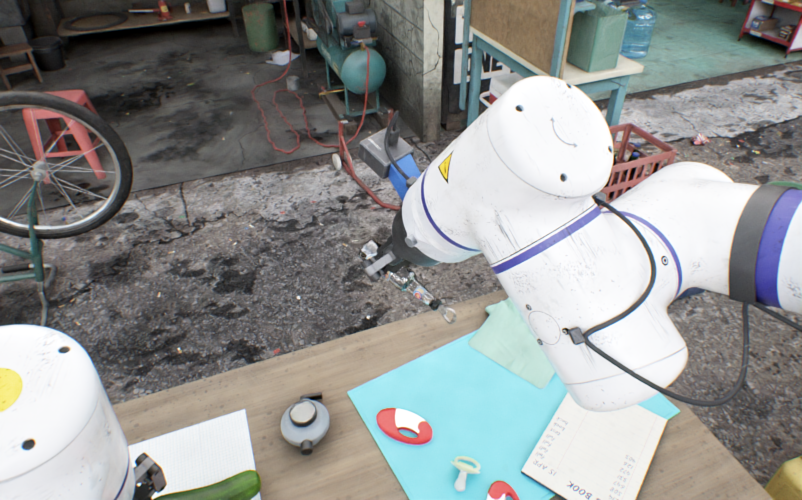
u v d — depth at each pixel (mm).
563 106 394
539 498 768
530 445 833
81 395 314
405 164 558
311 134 3700
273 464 817
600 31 2303
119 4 5357
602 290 399
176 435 857
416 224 506
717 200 453
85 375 323
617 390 399
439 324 1036
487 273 2557
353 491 782
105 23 5056
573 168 378
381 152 554
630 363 395
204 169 3353
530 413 877
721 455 817
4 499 292
